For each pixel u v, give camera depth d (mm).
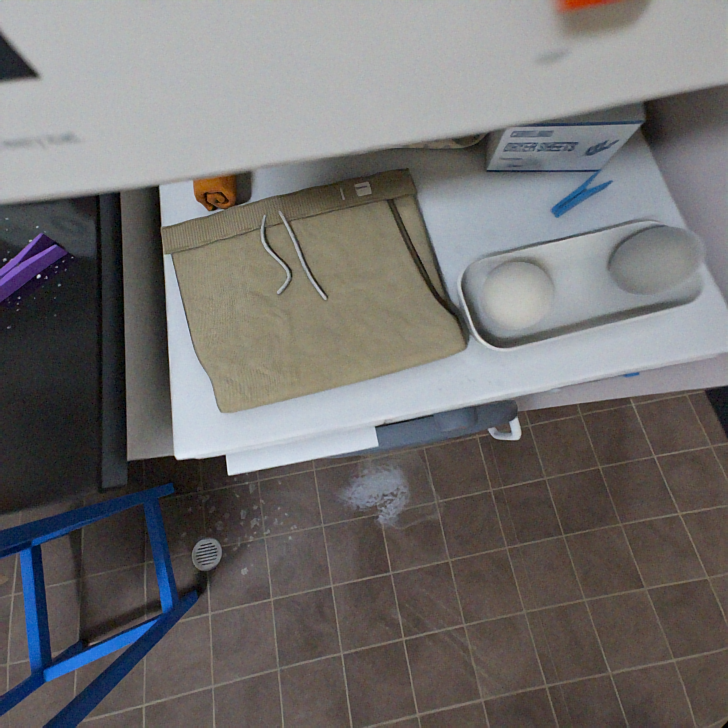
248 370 304
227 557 1042
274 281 331
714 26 95
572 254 340
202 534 1059
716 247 353
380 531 1058
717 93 333
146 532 1062
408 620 998
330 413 310
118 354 296
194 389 317
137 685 967
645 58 100
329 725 940
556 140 334
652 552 1040
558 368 319
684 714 944
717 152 340
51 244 298
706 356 347
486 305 293
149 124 89
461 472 1100
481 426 504
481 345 325
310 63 82
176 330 331
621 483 1088
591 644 983
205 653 983
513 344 315
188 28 72
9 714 953
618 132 327
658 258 280
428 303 317
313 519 1068
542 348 324
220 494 1088
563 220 359
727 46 101
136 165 100
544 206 363
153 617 910
